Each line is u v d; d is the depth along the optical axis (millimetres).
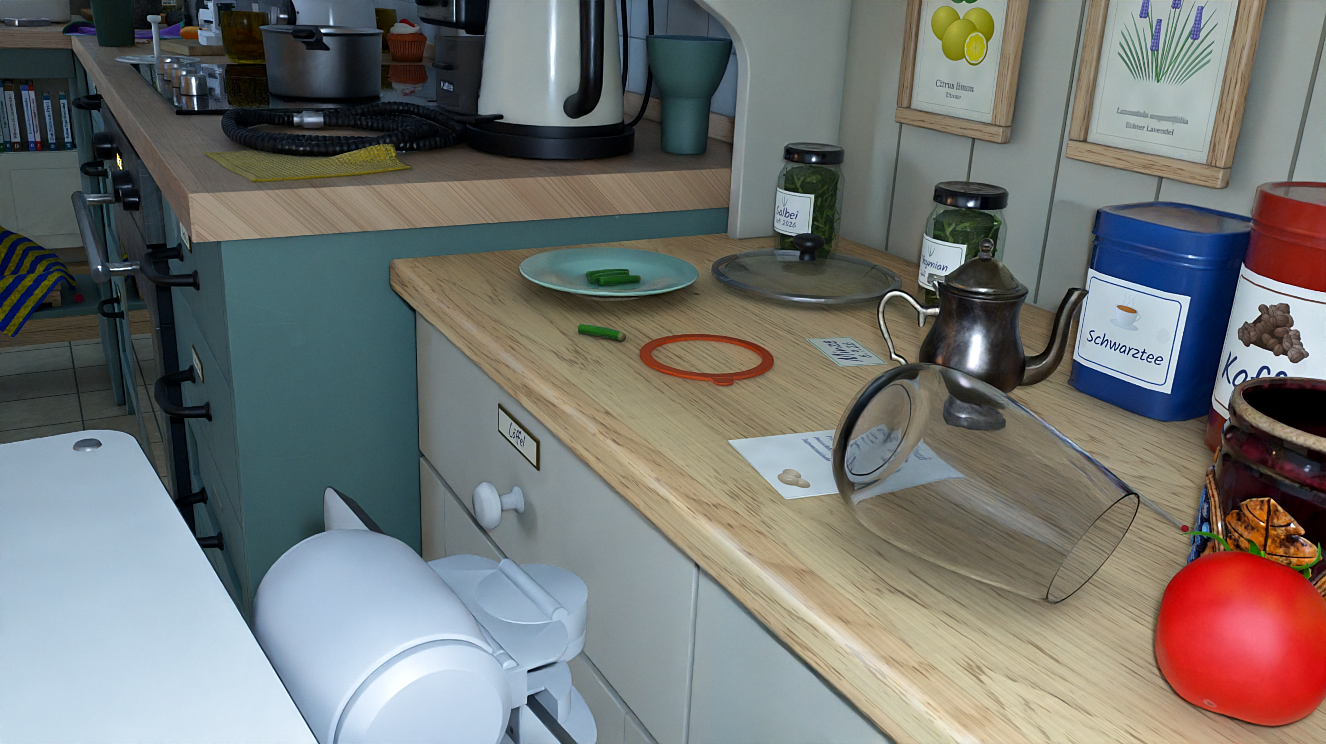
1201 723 406
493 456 849
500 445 833
